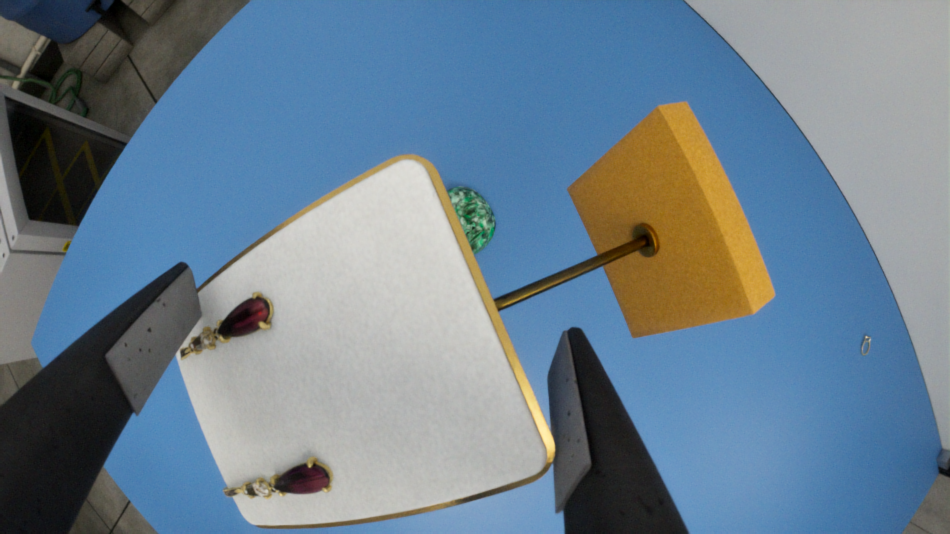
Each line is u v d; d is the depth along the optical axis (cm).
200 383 11.1
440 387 8.9
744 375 38.1
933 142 21.6
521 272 37.2
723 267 8.6
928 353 36.6
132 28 122.7
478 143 37.1
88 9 80.4
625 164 10.4
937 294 30.6
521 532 37.1
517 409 8.6
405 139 36.8
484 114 37.1
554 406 9.6
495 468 8.6
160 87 123.9
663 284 10.7
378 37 36.7
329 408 9.4
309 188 36.5
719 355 37.9
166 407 35.7
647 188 10.0
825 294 38.6
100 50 106.3
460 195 35.3
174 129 35.8
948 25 13.6
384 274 9.2
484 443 8.7
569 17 37.5
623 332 37.5
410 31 36.9
